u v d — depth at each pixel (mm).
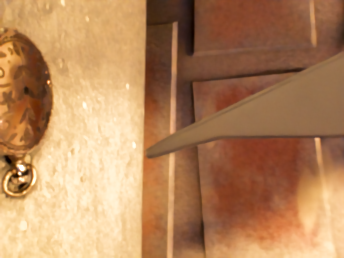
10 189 236
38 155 254
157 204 362
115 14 325
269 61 352
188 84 371
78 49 289
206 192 350
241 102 156
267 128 153
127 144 326
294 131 148
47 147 260
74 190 277
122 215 316
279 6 353
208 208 348
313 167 327
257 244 332
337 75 139
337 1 342
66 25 281
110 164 308
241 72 358
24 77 227
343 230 318
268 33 353
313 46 343
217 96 358
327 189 326
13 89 221
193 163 360
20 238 240
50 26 269
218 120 161
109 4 319
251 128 155
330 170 327
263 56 355
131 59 338
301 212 325
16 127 224
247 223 336
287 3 351
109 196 305
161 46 381
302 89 145
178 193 361
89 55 297
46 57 264
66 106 276
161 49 380
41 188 254
